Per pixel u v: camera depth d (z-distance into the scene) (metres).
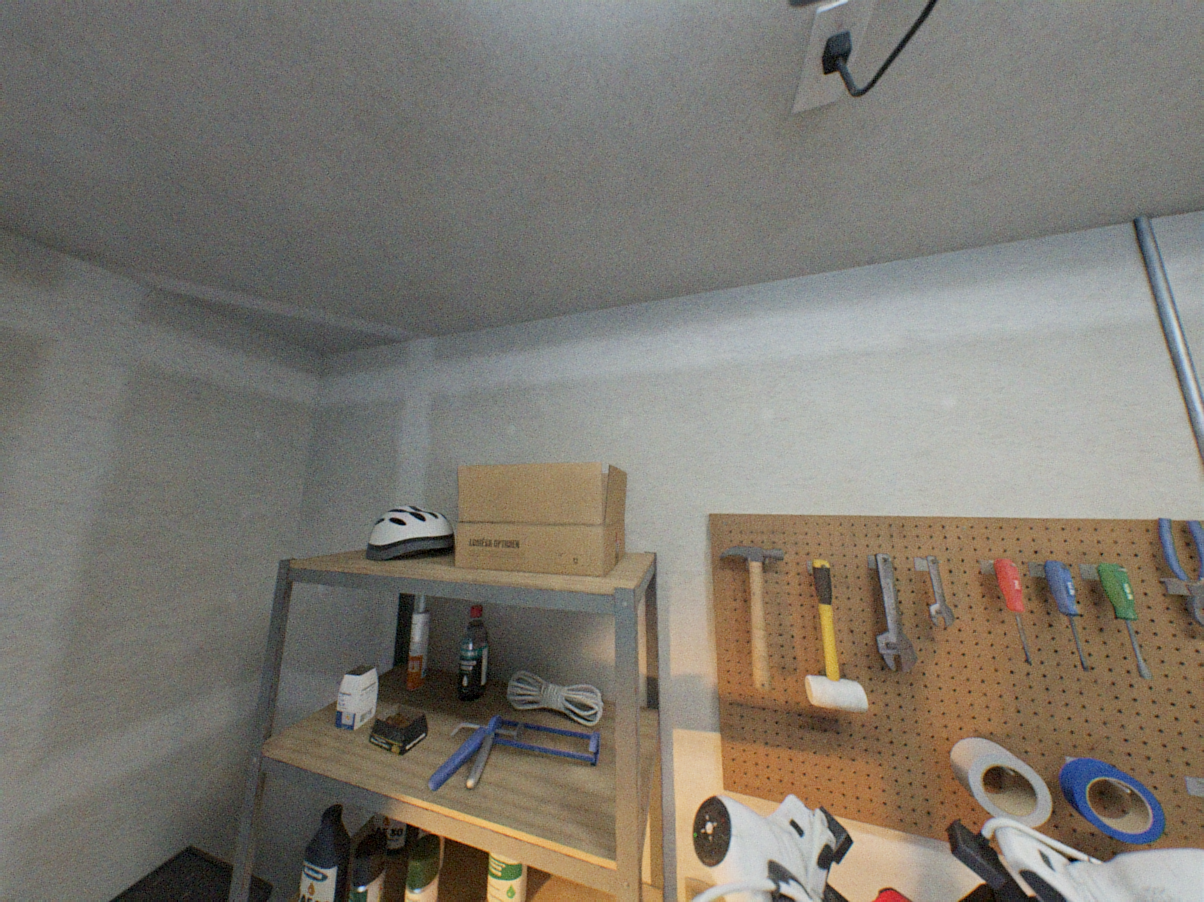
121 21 0.438
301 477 1.360
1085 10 0.425
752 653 0.762
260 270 0.916
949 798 0.671
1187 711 0.601
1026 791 0.605
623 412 1.021
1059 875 0.379
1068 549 0.678
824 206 0.710
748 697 0.795
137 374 0.961
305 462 1.376
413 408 1.263
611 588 0.563
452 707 0.868
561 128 0.563
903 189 0.671
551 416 1.090
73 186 0.670
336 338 1.303
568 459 1.049
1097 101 0.522
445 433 1.202
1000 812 0.595
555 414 1.087
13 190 0.679
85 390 0.877
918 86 0.504
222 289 0.999
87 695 0.862
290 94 0.517
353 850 0.886
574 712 0.849
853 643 0.756
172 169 0.635
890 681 0.725
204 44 0.460
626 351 1.049
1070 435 0.722
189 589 1.044
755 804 0.779
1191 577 0.625
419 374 1.281
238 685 1.147
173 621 1.009
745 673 0.804
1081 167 0.626
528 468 0.699
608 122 0.553
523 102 0.526
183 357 1.051
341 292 1.012
